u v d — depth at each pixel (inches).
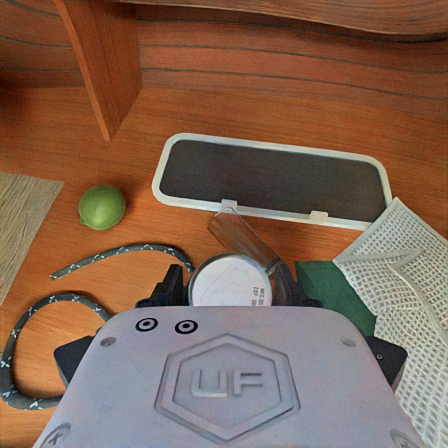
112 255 16.49
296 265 16.74
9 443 12.02
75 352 4.76
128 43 20.65
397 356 4.51
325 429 2.52
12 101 24.26
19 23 21.84
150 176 19.92
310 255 17.15
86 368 3.39
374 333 14.46
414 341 14.33
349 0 11.28
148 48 22.77
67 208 18.32
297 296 5.93
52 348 13.83
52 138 21.69
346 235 17.95
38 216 17.86
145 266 16.44
